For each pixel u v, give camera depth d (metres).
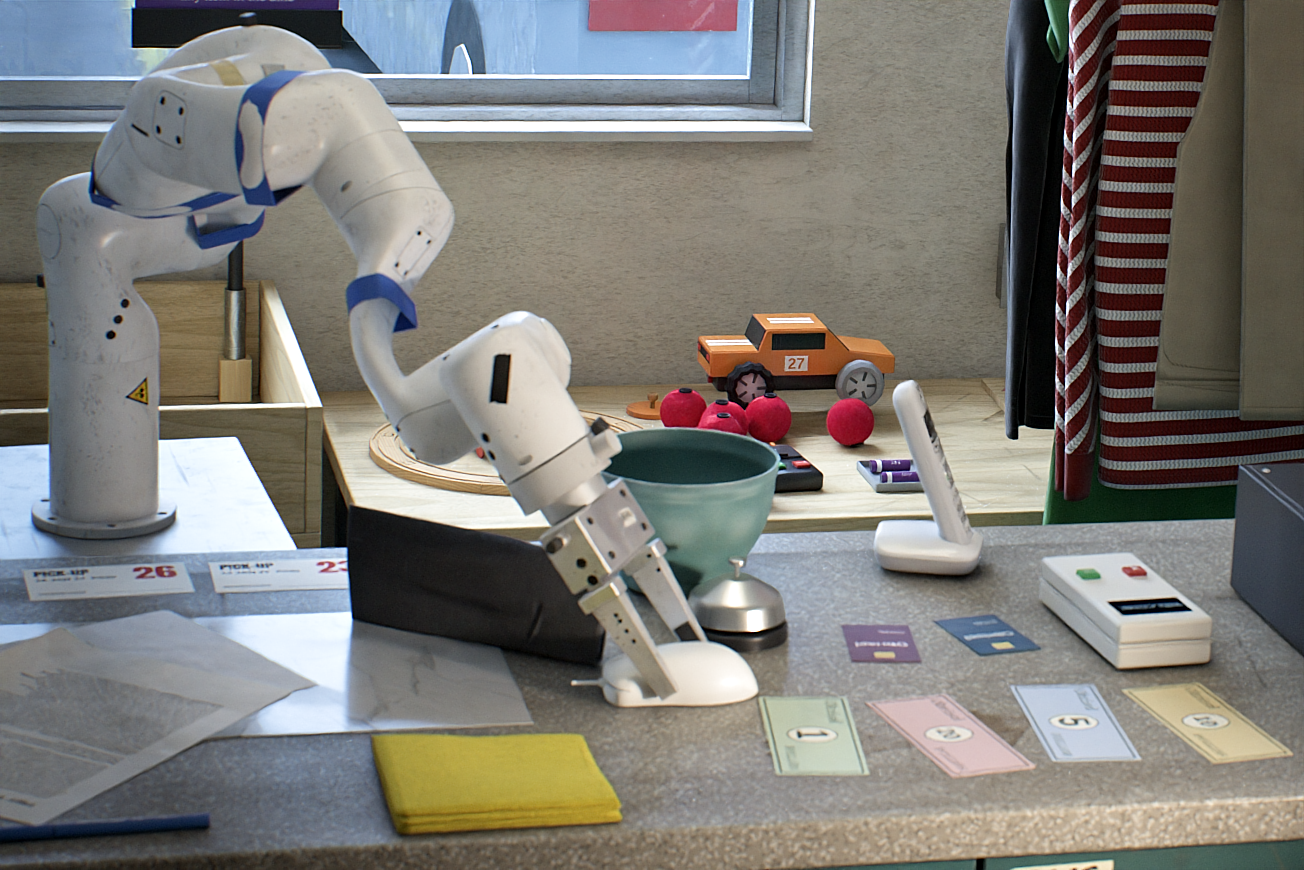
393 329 2.815
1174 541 3.132
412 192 2.772
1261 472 2.962
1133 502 4.102
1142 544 3.119
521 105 4.730
